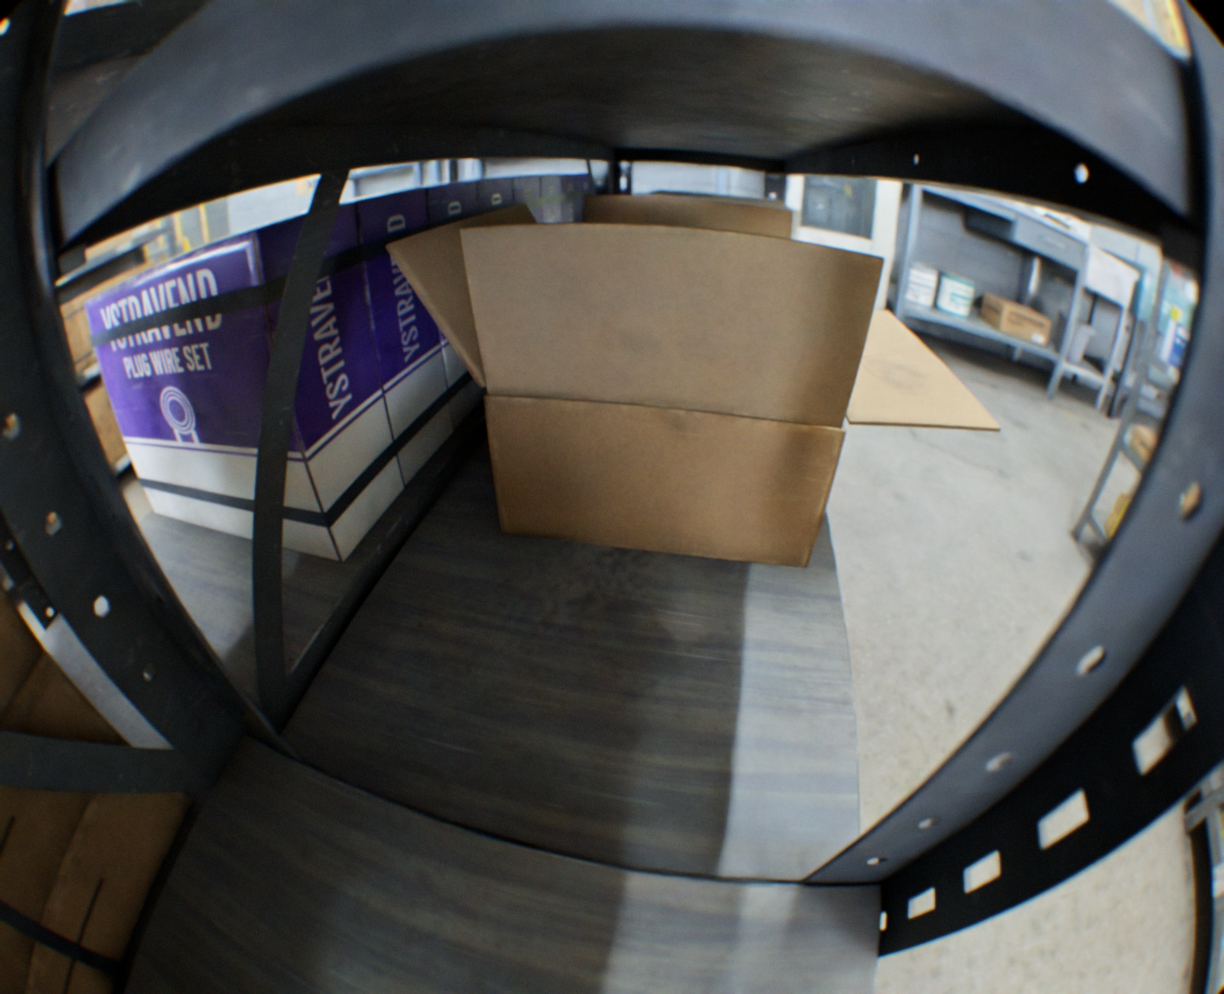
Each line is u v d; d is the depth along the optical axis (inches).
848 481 47.58
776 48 3.84
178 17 2.59
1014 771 3.49
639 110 10.57
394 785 8.36
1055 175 3.14
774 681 10.37
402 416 14.57
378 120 8.19
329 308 10.35
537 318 10.03
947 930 3.67
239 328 8.84
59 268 2.57
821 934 5.32
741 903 5.94
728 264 8.48
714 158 28.64
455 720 9.64
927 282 72.06
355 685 10.12
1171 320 21.63
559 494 13.12
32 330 2.86
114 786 4.43
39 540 3.54
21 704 3.22
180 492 12.92
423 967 4.98
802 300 8.66
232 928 4.64
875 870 5.54
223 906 4.91
